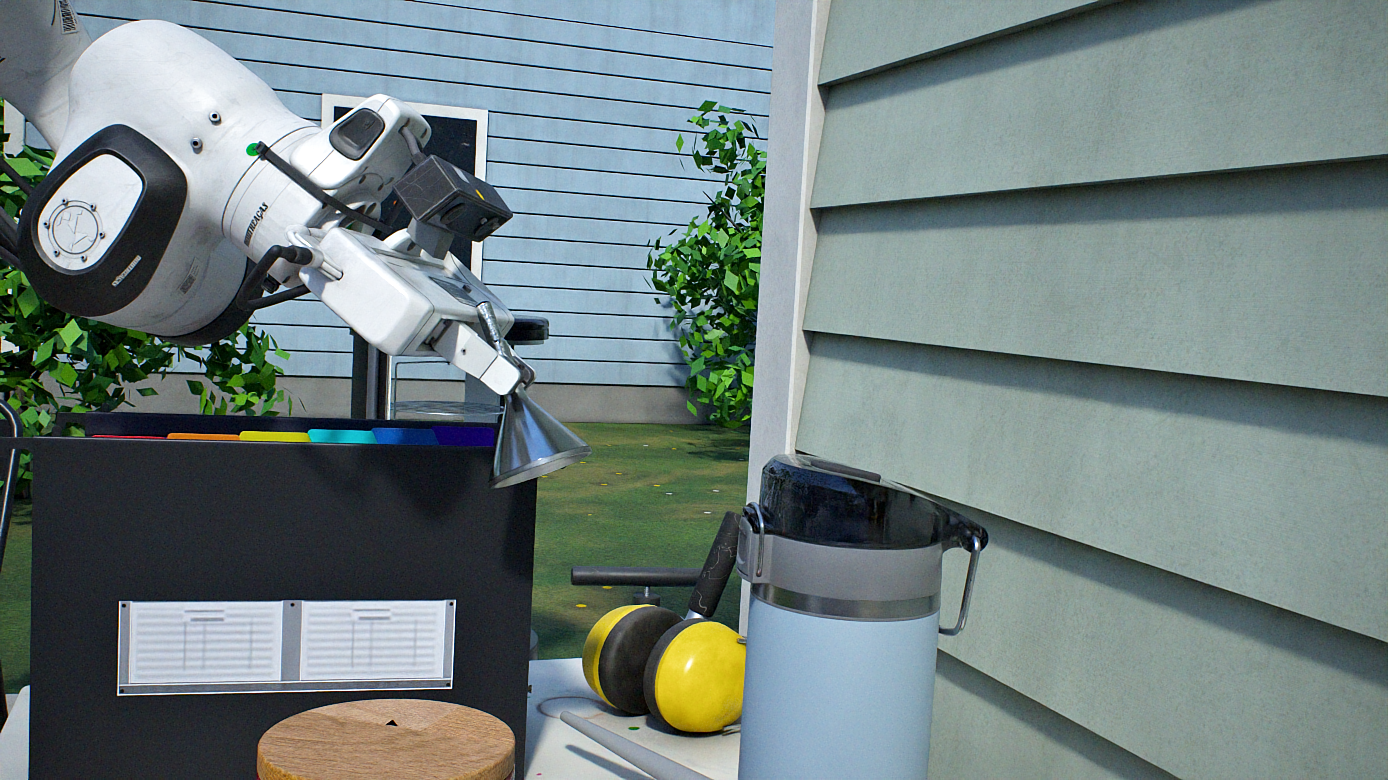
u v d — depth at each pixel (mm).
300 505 787
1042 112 878
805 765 512
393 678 811
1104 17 828
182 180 738
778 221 1258
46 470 751
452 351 736
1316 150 650
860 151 1128
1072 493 833
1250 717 688
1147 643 769
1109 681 795
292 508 786
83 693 767
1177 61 757
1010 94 918
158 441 764
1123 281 795
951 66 1001
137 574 768
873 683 507
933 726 991
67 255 730
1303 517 658
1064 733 847
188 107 740
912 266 1041
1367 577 618
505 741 568
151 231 733
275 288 779
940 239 1006
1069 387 851
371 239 725
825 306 1180
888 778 514
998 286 922
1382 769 610
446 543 811
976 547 524
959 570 964
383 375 2663
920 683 519
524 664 830
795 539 514
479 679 823
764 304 1286
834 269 1173
